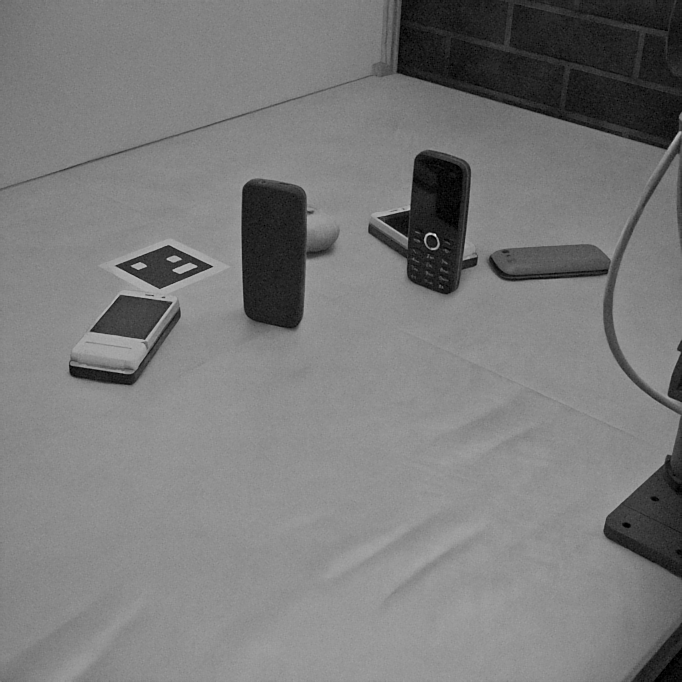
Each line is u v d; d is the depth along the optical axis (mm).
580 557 738
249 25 1444
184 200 1235
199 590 698
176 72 1379
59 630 664
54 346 951
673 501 777
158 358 940
